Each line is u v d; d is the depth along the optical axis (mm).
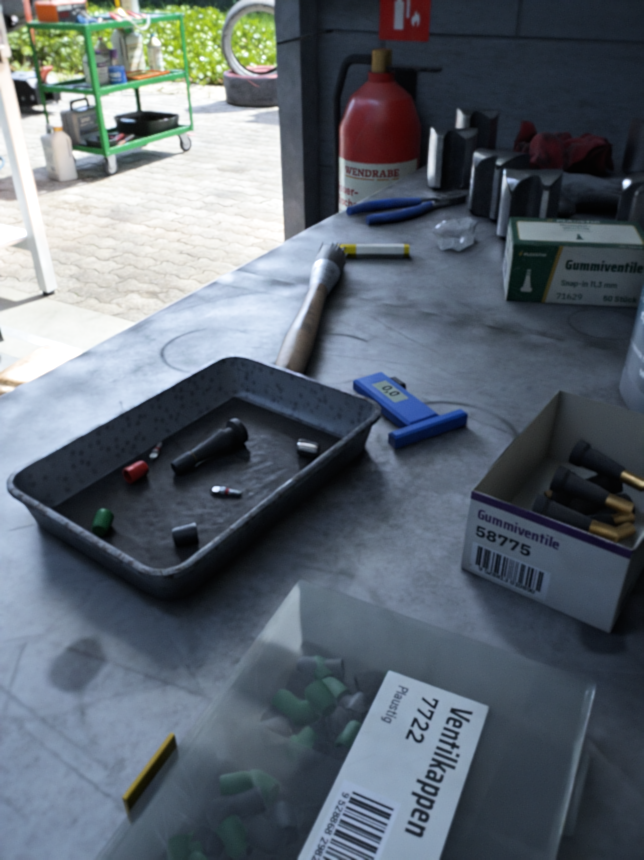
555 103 1277
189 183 4289
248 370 546
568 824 284
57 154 4280
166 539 420
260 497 450
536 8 1224
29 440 511
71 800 295
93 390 568
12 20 5827
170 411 512
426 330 646
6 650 359
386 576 396
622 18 1169
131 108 6304
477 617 371
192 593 388
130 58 4636
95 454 470
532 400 545
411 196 985
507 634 362
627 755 307
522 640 359
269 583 393
